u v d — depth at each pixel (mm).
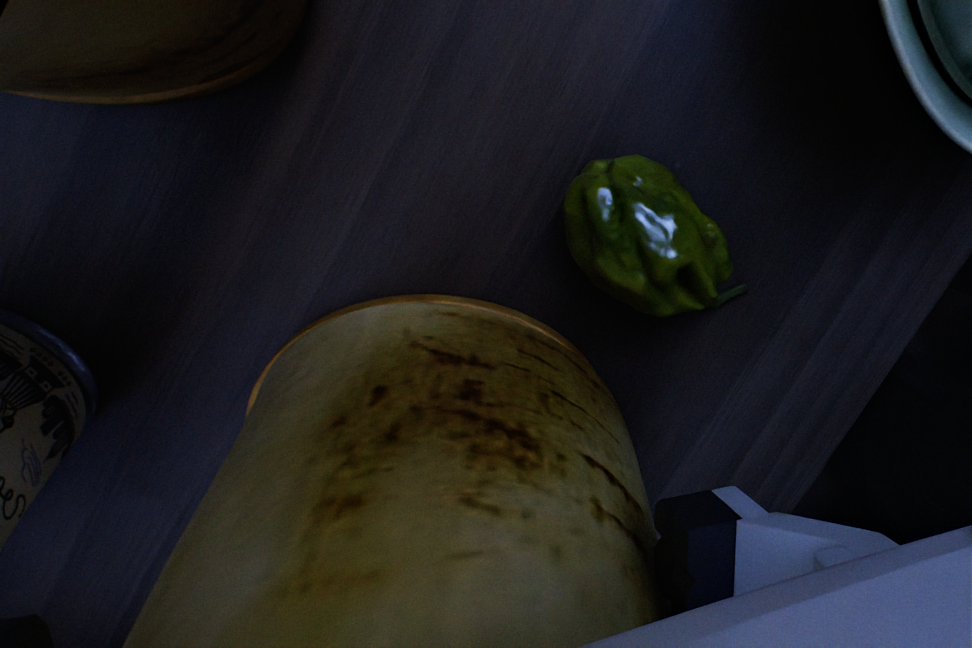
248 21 97
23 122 109
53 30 65
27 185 113
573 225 136
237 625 64
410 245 142
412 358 118
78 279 122
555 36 138
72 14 65
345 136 130
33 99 108
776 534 83
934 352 251
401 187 137
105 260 122
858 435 243
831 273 201
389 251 141
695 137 160
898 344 232
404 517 78
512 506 87
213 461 145
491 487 89
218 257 129
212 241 128
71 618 146
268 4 99
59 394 115
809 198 184
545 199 150
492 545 78
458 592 70
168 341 132
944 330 253
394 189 137
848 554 75
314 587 68
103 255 122
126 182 119
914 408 224
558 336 163
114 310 126
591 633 75
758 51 159
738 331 193
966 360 236
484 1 130
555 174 149
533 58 138
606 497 107
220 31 93
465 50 132
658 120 154
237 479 91
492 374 121
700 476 214
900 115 187
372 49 126
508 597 72
